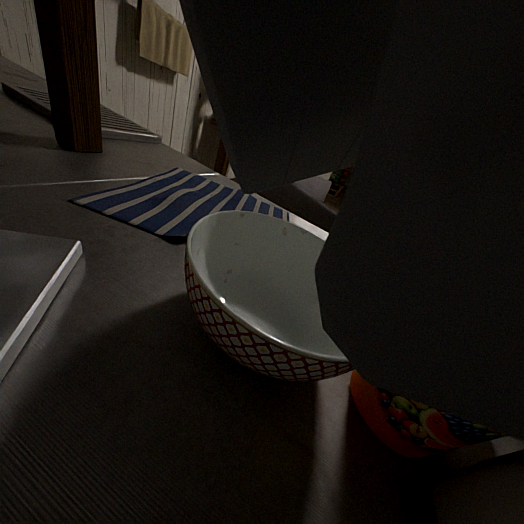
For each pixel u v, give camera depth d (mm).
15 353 107
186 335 154
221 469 105
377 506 116
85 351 123
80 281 157
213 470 104
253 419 127
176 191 317
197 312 117
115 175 309
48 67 276
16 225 176
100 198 247
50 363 113
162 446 104
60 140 323
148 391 119
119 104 1296
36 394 102
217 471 104
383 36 54
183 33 1314
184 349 145
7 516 75
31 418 96
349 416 150
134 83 1308
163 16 1175
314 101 57
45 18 248
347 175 5170
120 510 85
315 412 144
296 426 133
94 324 137
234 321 95
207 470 103
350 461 128
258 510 98
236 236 204
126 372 122
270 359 99
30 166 250
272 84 51
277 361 98
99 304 148
